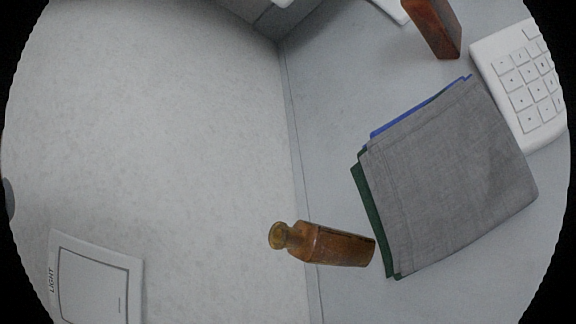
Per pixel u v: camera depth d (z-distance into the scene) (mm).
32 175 128
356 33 363
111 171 190
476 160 174
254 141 342
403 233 205
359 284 230
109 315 123
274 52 529
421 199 203
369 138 285
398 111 266
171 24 338
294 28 522
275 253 274
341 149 311
